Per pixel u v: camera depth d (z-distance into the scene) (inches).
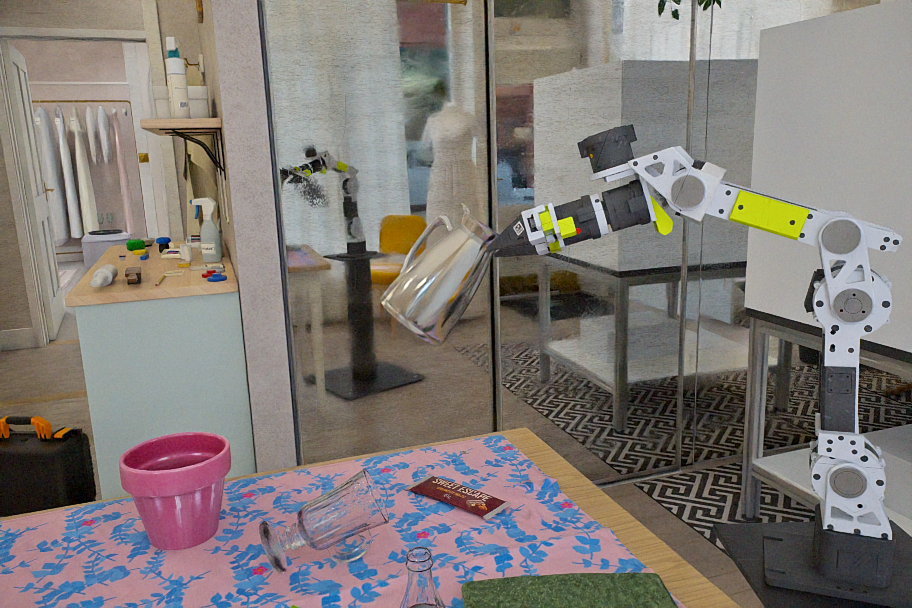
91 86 348.39
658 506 103.35
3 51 189.57
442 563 37.40
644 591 33.31
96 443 86.22
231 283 87.46
